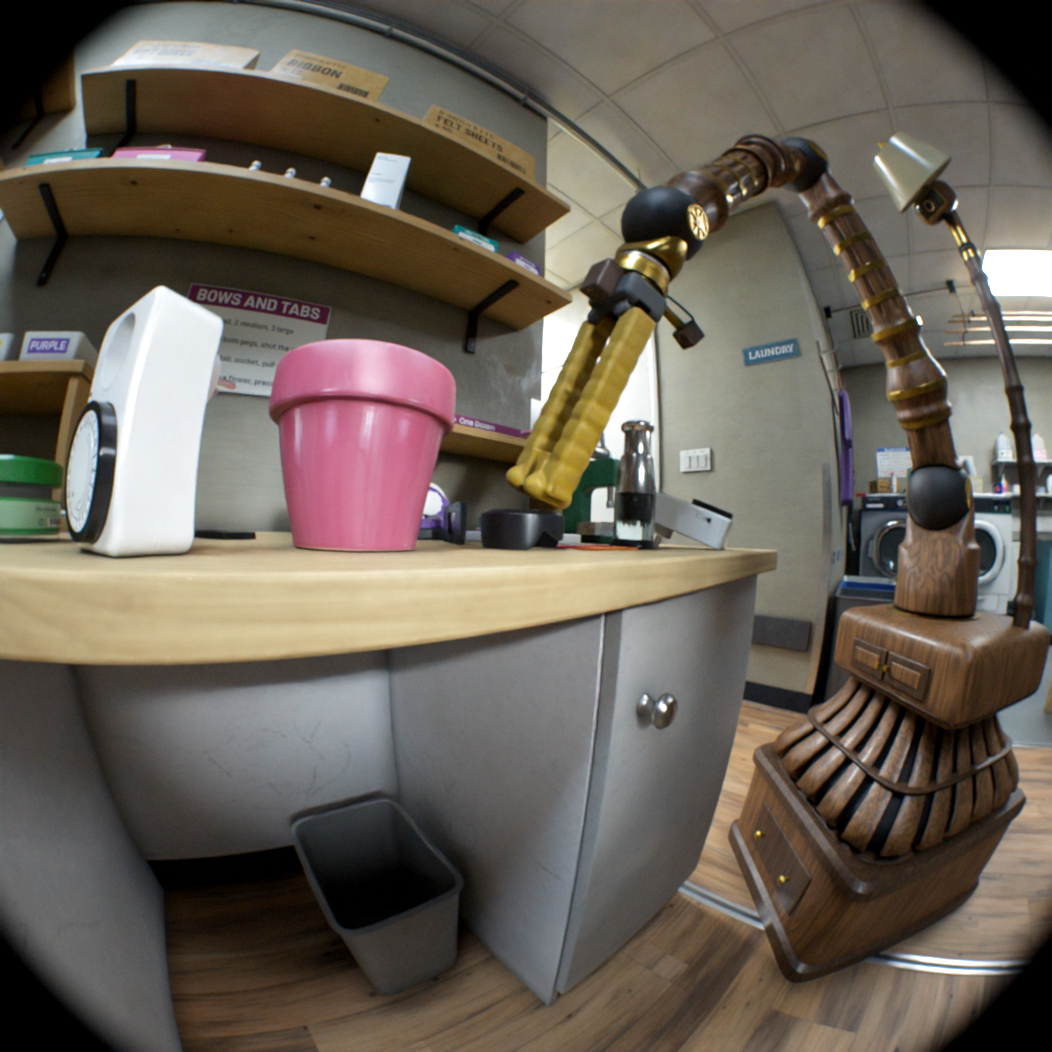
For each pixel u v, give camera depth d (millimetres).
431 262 632
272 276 529
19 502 82
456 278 692
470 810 463
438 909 361
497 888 411
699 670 402
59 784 166
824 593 1319
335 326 630
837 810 380
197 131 300
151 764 376
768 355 1495
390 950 303
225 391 504
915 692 345
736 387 1646
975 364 1730
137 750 363
